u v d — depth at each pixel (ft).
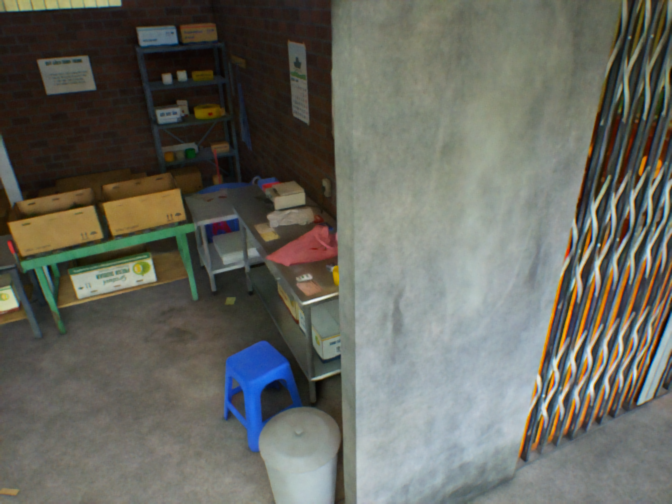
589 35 4.730
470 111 4.518
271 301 11.819
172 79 18.517
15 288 11.863
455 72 4.267
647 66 5.527
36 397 10.164
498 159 4.925
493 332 6.158
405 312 5.313
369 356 5.374
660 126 6.166
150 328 12.215
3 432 9.341
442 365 6.004
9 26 15.710
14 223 10.750
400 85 4.094
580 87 4.978
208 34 17.215
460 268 5.383
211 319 12.493
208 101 19.428
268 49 13.276
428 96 4.257
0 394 10.259
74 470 8.554
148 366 10.958
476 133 4.660
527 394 7.192
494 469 7.781
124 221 11.773
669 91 5.882
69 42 16.609
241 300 13.232
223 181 20.509
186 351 11.392
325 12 9.568
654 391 9.477
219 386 10.347
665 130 6.093
